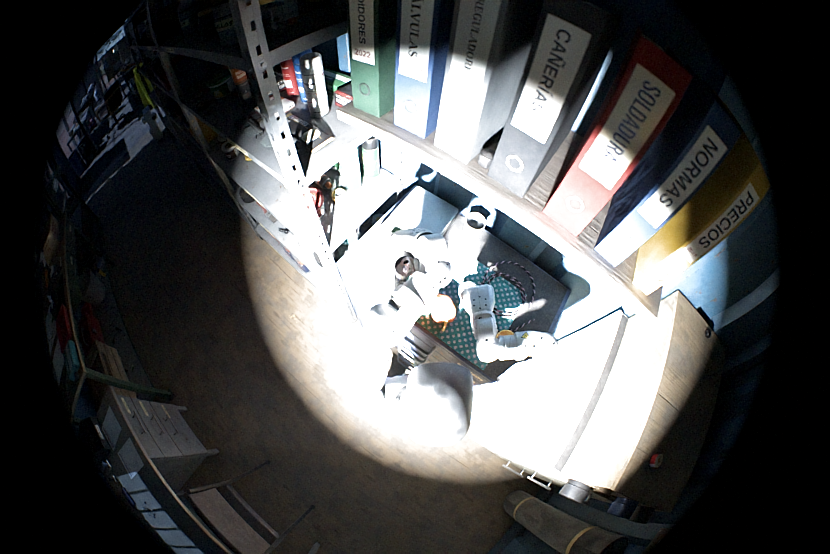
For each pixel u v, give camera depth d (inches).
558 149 20.16
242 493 47.14
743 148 5.32
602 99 17.66
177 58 38.94
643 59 6.59
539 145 13.75
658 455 14.42
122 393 41.11
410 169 43.02
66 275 32.50
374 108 19.82
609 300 34.91
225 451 51.81
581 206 14.55
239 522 26.44
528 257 39.48
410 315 20.22
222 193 80.54
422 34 12.76
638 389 21.07
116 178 92.18
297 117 30.14
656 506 11.97
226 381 60.20
